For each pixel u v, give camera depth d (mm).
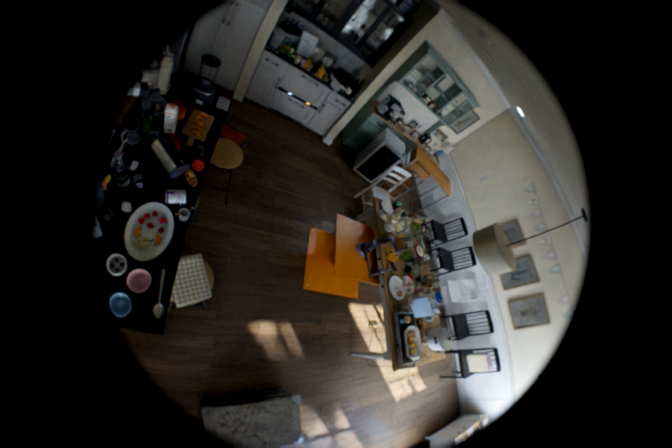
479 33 1145
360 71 3369
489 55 1733
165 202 1230
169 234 1165
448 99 3587
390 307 2254
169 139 1273
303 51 2890
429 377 3191
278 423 1545
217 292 2000
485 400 3029
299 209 2987
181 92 1562
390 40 2718
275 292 2344
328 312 2632
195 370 1628
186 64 2538
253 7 2058
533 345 2775
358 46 2791
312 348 2332
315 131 3855
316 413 2051
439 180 3929
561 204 2938
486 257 1826
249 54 2519
